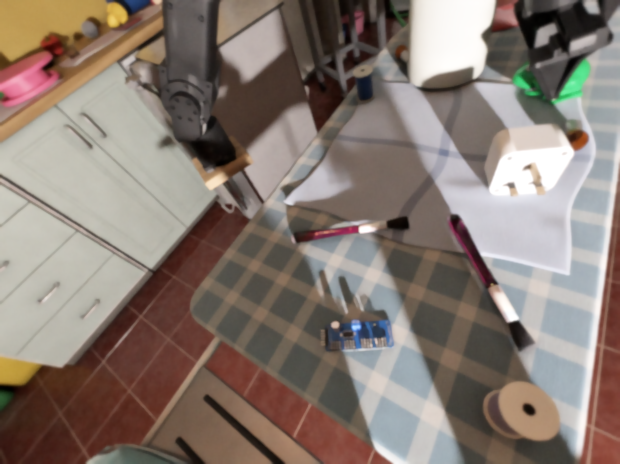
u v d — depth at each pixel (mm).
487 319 236
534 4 282
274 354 269
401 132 397
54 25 1359
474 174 323
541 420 160
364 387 233
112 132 1188
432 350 235
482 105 382
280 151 1248
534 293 238
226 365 1193
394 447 206
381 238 309
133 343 1384
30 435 1257
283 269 321
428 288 264
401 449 204
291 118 1203
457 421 205
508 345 222
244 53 940
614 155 290
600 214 260
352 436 937
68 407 1284
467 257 271
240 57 938
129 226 1363
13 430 1294
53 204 1098
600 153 295
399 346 243
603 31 247
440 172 338
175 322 1386
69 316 1264
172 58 314
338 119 457
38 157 1023
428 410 213
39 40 1334
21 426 1294
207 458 244
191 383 286
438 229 296
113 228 1303
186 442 256
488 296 246
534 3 282
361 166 380
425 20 367
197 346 1280
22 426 1293
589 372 202
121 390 1260
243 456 237
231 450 242
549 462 181
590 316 218
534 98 364
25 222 1046
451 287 259
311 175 397
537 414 162
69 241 1178
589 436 790
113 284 1383
